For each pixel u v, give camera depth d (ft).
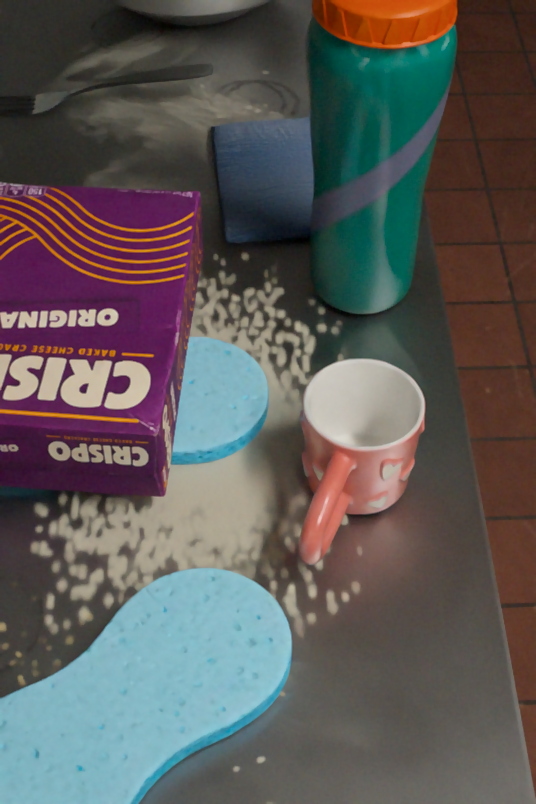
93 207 2.764
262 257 3.084
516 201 7.807
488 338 7.031
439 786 2.199
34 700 2.242
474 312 7.164
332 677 2.337
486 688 2.325
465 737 2.260
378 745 2.249
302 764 2.224
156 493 2.524
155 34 3.715
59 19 3.764
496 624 2.415
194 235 2.769
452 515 2.583
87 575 2.477
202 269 3.053
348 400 2.612
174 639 2.328
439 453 2.689
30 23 3.749
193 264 2.789
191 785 2.195
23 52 3.648
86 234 2.715
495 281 7.333
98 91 3.525
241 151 3.289
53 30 3.725
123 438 2.404
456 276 7.357
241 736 2.257
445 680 2.335
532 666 5.687
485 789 2.196
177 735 2.202
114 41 3.689
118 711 2.231
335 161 2.622
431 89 2.473
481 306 7.196
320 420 2.605
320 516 2.345
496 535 6.158
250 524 2.562
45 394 2.425
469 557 2.516
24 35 3.706
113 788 2.136
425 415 2.758
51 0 3.833
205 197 3.229
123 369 2.487
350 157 2.589
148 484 2.504
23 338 2.549
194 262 2.806
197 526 2.558
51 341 2.543
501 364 6.903
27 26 3.738
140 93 3.521
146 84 3.549
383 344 2.896
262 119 3.448
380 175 2.614
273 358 2.864
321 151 2.640
